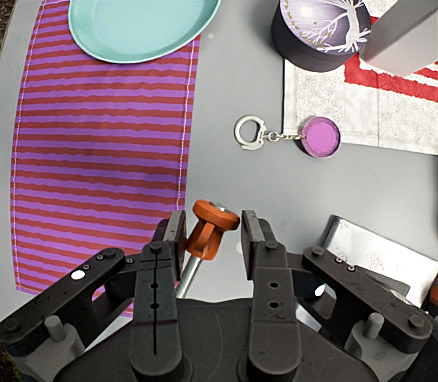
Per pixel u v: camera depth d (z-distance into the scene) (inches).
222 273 9.33
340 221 8.76
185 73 8.89
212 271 9.32
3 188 9.20
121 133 9.02
